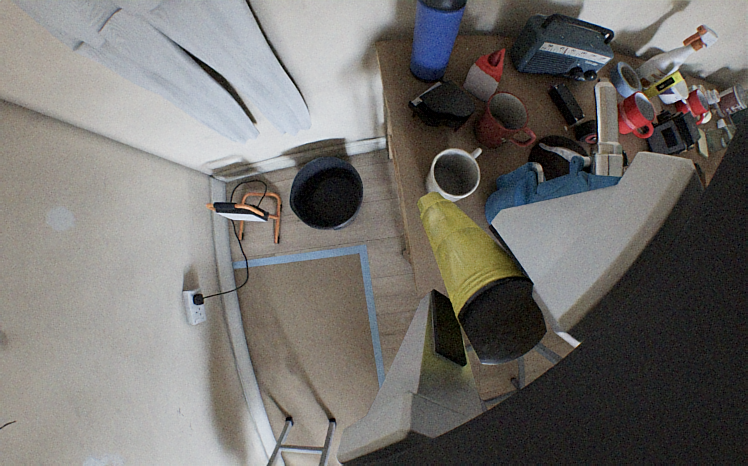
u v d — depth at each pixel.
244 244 1.282
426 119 0.426
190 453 0.640
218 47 0.357
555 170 0.399
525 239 0.053
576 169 0.221
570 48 0.336
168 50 0.316
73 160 0.434
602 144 0.176
